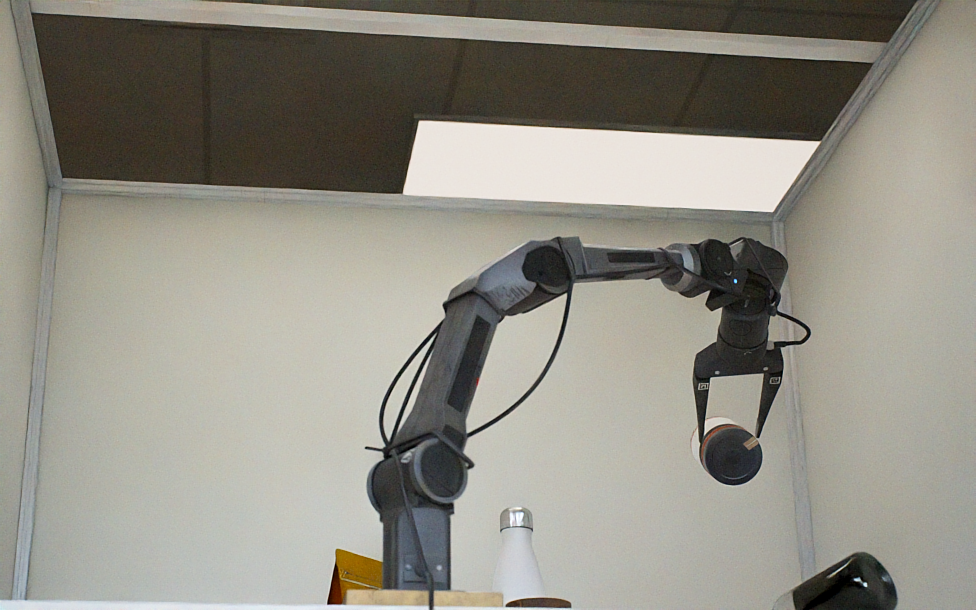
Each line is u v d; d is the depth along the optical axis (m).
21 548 2.653
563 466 2.840
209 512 2.731
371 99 4.384
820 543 2.793
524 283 1.754
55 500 2.706
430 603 1.475
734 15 4.037
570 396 2.890
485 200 2.988
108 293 2.850
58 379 2.782
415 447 1.660
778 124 4.537
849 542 2.660
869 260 2.623
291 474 2.773
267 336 2.859
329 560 2.727
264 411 2.808
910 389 2.441
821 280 2.839
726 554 2.819
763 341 2.028
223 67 4.228
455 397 1.668
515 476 2.823
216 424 2.789
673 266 1.917
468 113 4.459
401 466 1.614
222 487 2.750
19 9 2.386
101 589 2.662
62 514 2.699
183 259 2.892
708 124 4.532
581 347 2.927
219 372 2.823
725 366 2.065
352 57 4.191
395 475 1.618
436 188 4.834
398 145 4.618
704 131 4.549
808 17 4.050
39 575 2.658
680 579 2.793
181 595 2.675
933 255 2.378
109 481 2.729
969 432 2.237
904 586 2.434
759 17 4.047
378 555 2.741
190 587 2.682
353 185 4.836
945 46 2.366
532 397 2.880
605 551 2.794
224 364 2.830
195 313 2.857
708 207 4.972
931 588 2.340
